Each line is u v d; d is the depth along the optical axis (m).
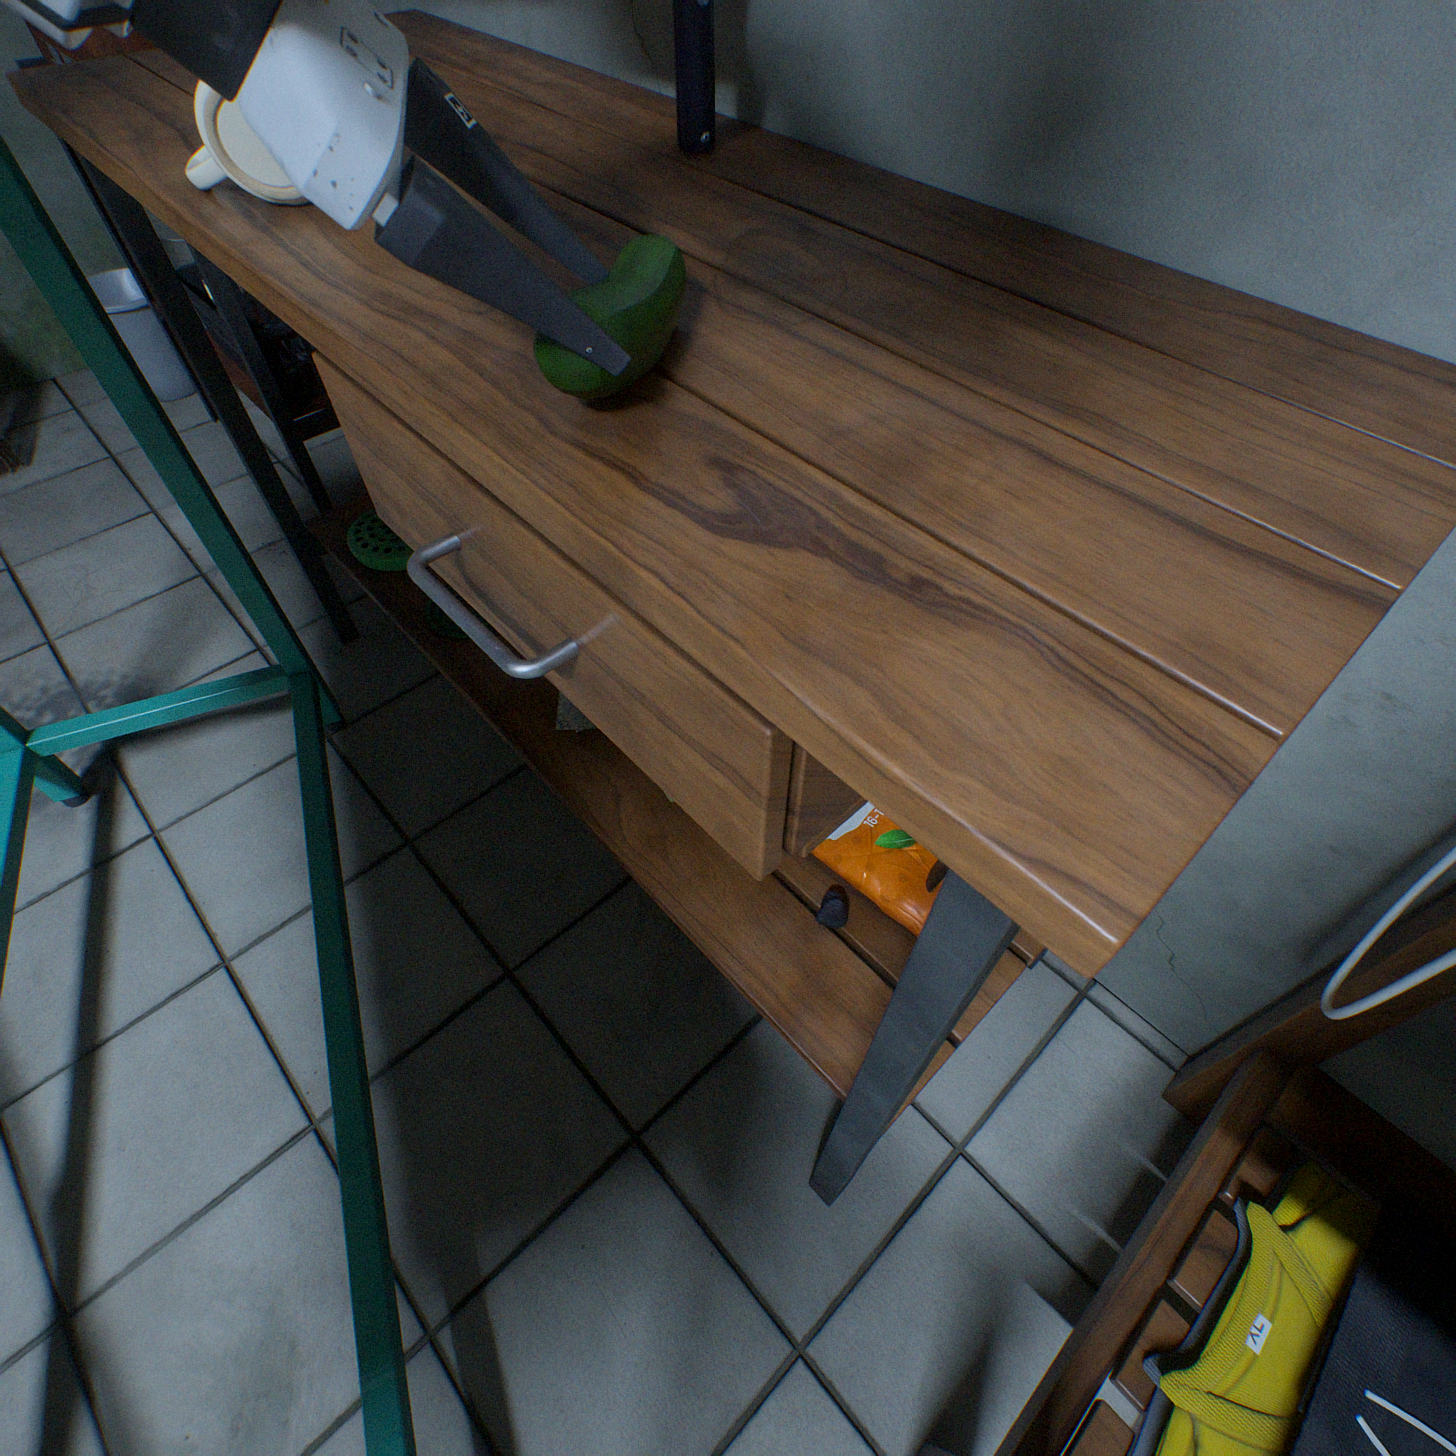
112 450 1.674
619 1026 0.941
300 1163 0.848
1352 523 0.345
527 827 1.111
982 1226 0.818
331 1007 0.818
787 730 0.300
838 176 0.609
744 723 0.323
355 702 1.250
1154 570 0.325
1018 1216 0.824
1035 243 0.532
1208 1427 0.531
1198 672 0.289
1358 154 0.422
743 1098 0.893
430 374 0.417
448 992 0.964
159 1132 0.865
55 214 1.704
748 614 0.306
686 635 0.320
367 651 1.319
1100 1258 0.802
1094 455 0.376
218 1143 0.859
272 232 0.530
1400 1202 0.592
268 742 1.199
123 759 1.176
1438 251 0.419
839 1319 0.769
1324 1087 0.694
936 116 0.573
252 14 0.249
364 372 0.443
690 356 0.432
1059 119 0.516
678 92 0.614
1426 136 0.401
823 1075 0.706
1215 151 0.466
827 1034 0.725
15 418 1.746
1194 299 0.481
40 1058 0.912
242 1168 0.844
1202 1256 0.616
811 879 0.824
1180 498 0.355
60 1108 0.879
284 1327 0.761
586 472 0.363
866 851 0.802
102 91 0.727
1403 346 0.447
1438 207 0.411
